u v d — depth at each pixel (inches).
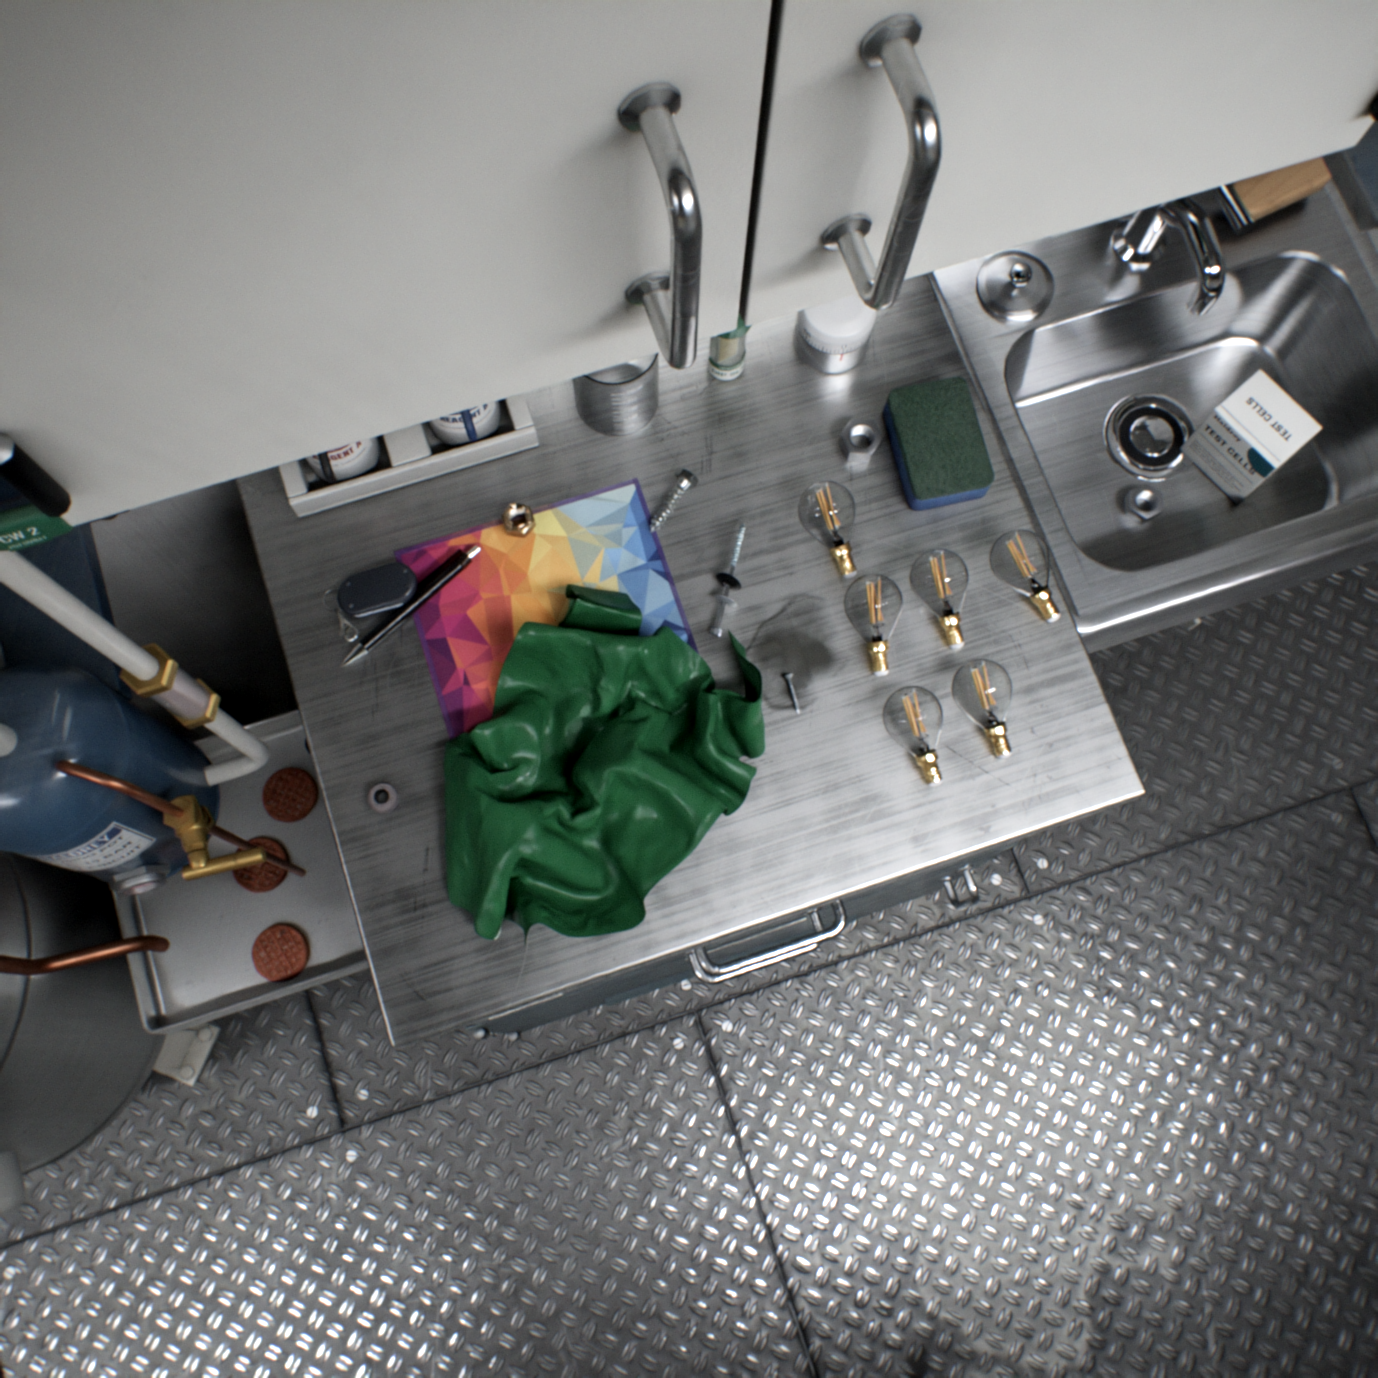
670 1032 73.94
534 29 14.23
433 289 18.06
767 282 20.73
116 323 16.58
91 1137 63.62
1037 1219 71.73
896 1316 70.50
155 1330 70.02
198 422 19.27
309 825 58.55
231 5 12.69
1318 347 50.21
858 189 19.11
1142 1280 71.04
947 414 43.10
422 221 16.63
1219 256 43.89
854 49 16.21
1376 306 47.70
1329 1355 70.22
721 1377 69.72
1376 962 75.20
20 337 16.24
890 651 42.46
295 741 59.45
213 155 14.44
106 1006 57.74
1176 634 79.81
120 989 59.09
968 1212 71.79
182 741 43.83
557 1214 71.59
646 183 17.38
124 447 19.26
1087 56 17.88
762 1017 74.17
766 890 40.59
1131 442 51.50
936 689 42.17
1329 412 50.62
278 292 17.04
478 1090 73.10
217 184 14.87
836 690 42.14
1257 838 76.85
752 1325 70.34
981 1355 70.07
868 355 44.98
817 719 41.90
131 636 57.39
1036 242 48.20
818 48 15.98
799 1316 70.45
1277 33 18.82
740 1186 72.01
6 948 48.92
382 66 14.02
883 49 16.06
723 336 41.61
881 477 43.91
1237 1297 70.87
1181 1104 73.24
